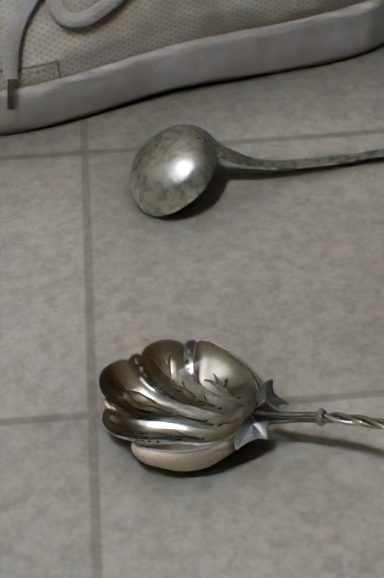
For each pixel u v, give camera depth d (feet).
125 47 2.162
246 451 1.741
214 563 1.629
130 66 2.178
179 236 2.016
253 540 1.650
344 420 1.661
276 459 1.731
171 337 1.879
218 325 1.892
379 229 2.012
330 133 2.166
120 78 2.185
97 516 1.681
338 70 2.276
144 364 1.806
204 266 1.972
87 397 1.811
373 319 1.890
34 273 1.973
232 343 1.868
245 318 1.899
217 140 2.164
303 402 1.793
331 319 1.892
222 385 1.817
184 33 2.181
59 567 1.633
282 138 2.162
